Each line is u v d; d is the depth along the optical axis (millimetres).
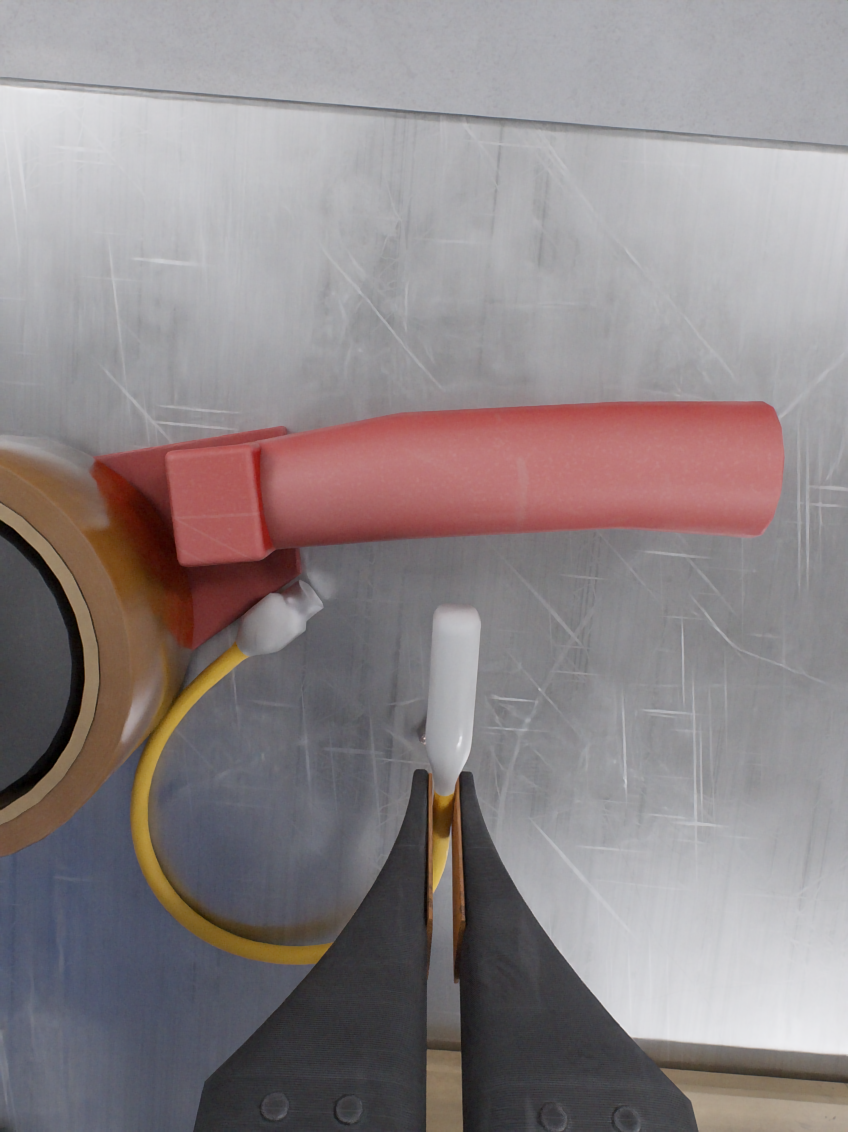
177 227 226
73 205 226
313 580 239
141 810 245
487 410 201
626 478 190
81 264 228
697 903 251
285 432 232
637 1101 143
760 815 247
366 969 162
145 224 226
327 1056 147
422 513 194
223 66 970
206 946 256
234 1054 148
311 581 239
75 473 207
